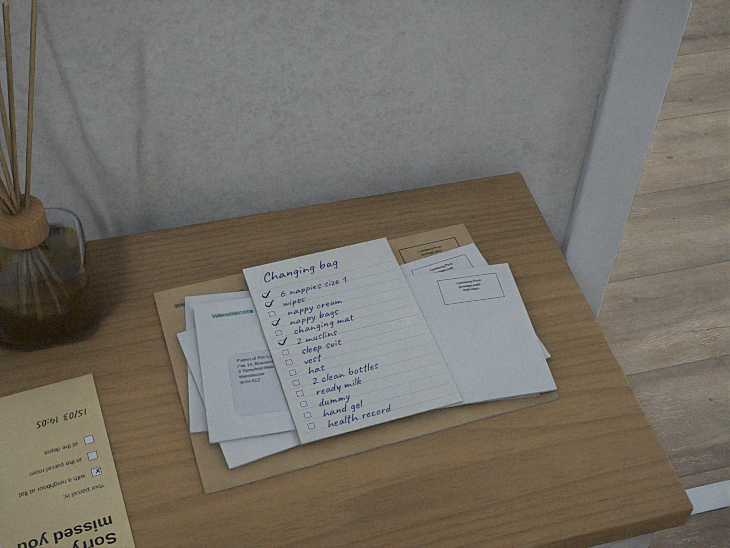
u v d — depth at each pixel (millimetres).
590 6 729
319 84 719
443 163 806
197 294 711
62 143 701
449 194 785
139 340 685
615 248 918
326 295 705
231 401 647
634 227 1895
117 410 648
